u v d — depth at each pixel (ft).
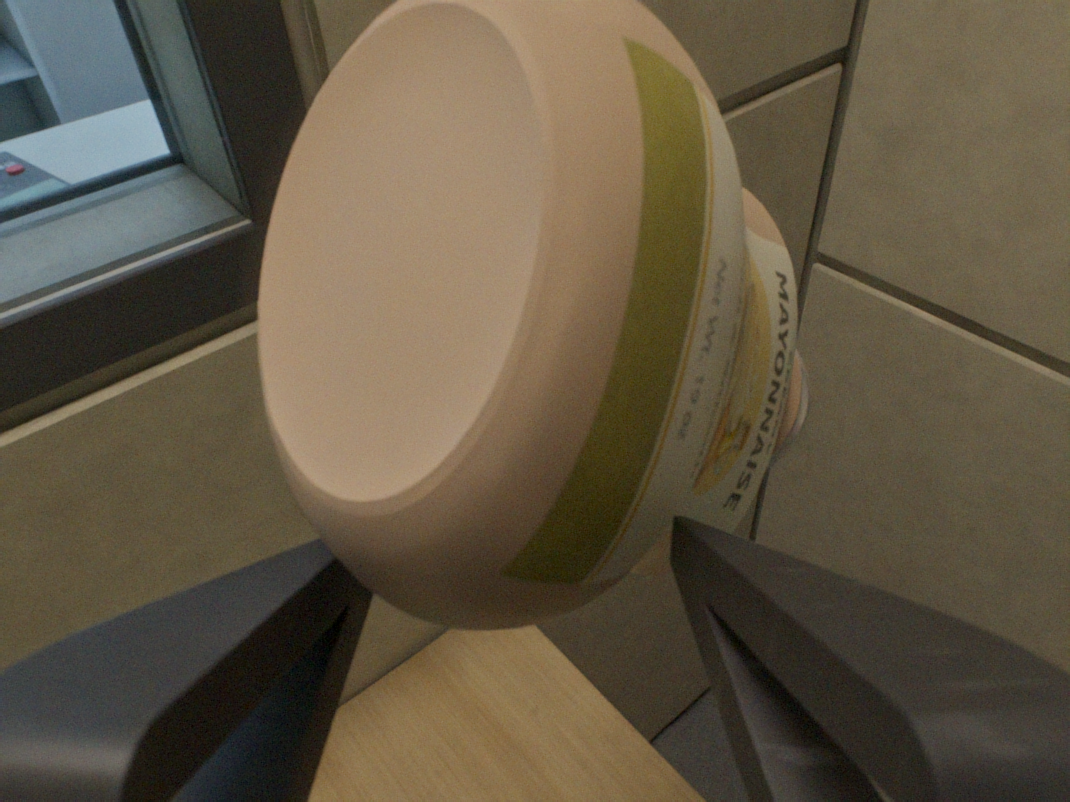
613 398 0.320
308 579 0.356
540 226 0.285
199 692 0.259
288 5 1.010
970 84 1.641
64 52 7.882
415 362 0.310
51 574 1.171
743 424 0.529
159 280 1.060
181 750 0.249
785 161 1.861
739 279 0.407
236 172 1.067
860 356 2.182
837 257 2.092
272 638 0.316
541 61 0.297
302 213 0.342
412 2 0.323
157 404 1.144
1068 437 1.825
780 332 0.578
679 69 0.357
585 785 1.631
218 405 1.210
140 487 1.194
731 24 1.514
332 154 0.338
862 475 2.380
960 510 2.157
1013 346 1.852
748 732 0.361
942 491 2.175
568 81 0.298
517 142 0.299
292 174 0.342
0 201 2.171
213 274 1.104
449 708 1.769
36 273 1.074
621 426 0.330
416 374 0.310
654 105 0.326
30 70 6.723
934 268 1.892
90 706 0.237
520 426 0.295
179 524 1.273
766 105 1.708
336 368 0.328
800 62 1.709
